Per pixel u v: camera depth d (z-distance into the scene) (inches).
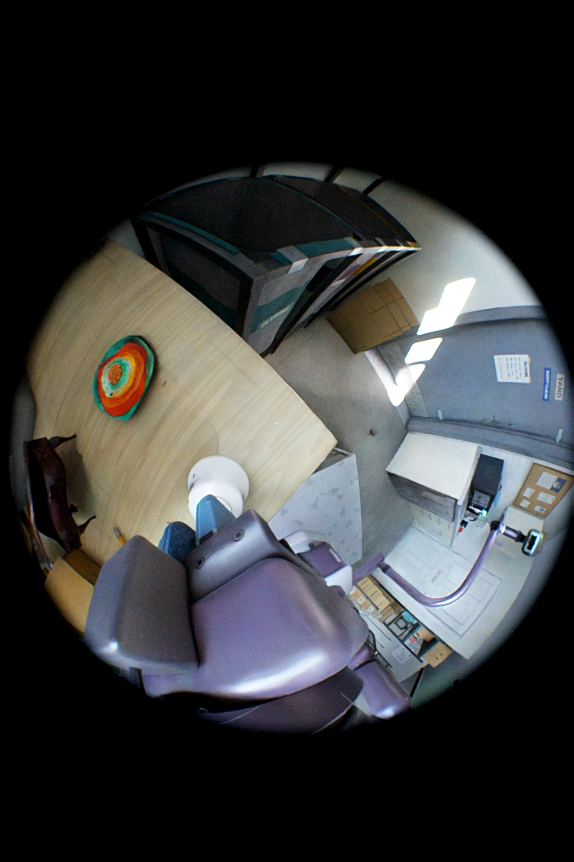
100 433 4.35
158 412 5.57
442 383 38.90
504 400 20.29
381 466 62.89
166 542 2.64
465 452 38.46
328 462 18.59
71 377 2.66
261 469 7.84
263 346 28.34
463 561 46.49
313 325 41.28
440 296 16.10
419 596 8.77
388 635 66.69
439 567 56.33
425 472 48.65
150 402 5.32
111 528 5.00
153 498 6.04
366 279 24.23
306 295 18.16
